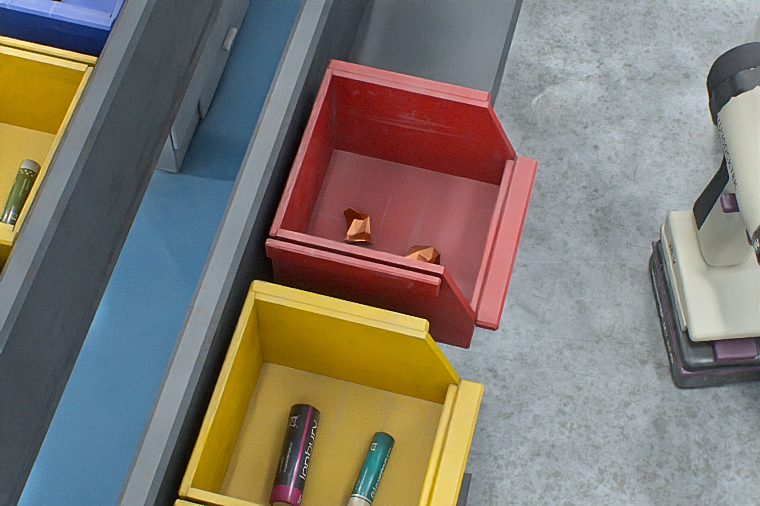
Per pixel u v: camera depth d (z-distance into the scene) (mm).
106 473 981
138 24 675
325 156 714
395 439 653
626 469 987
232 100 1145
